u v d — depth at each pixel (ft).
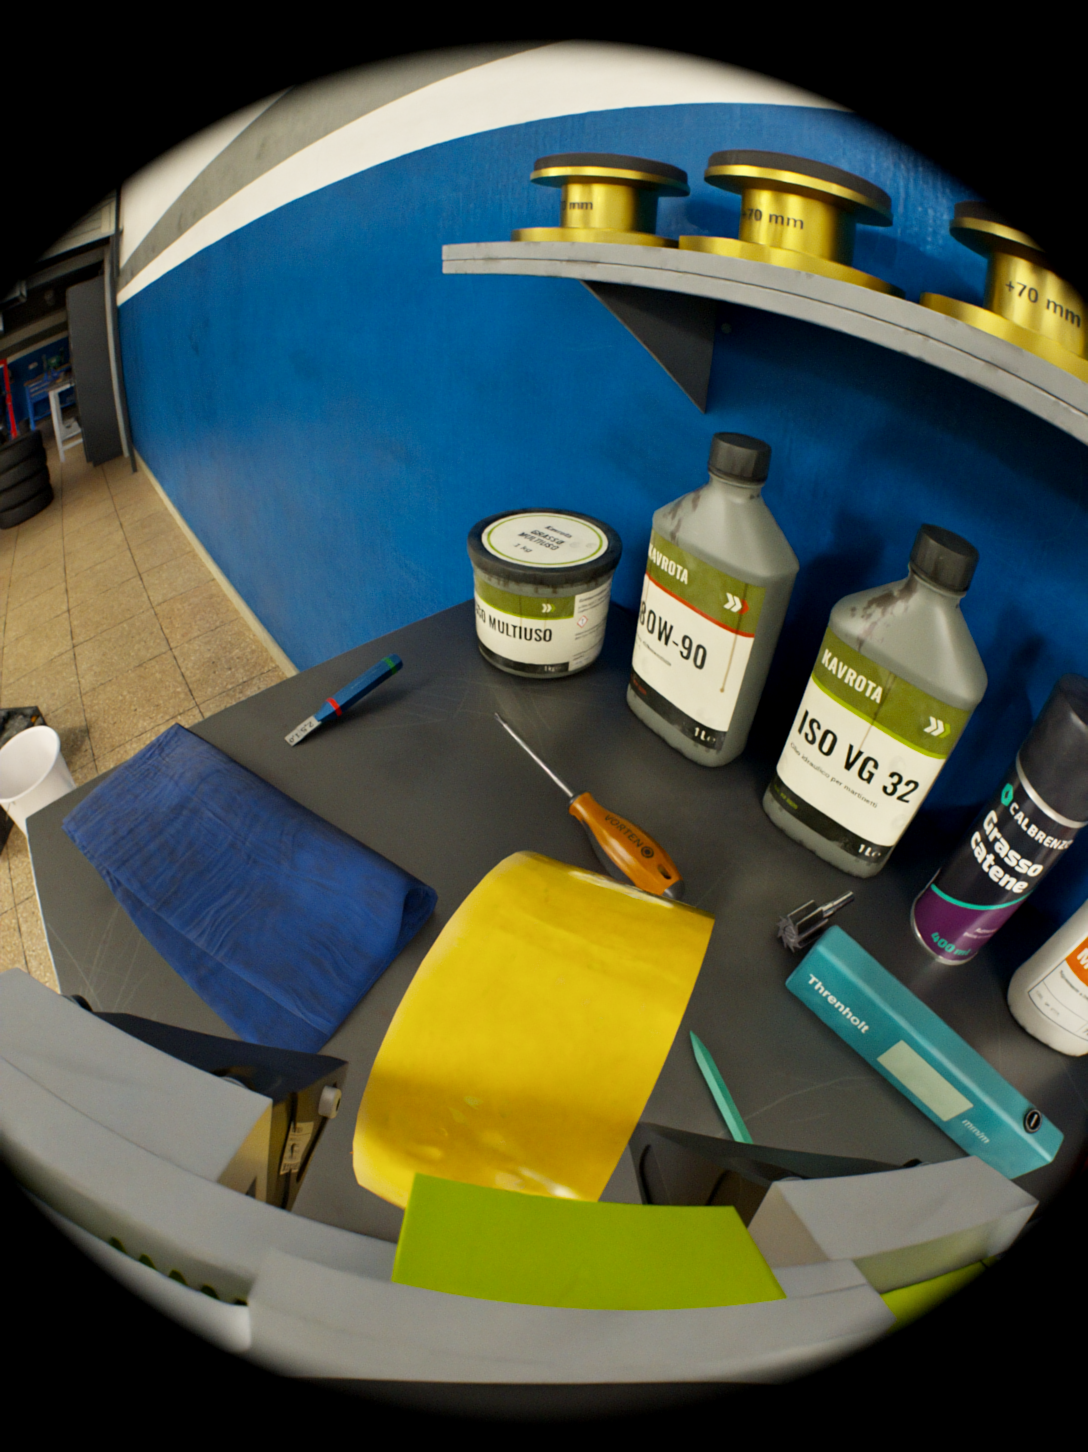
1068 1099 0.800
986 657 1.188
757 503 1.173
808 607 1.552
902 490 1.188
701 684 1.398
